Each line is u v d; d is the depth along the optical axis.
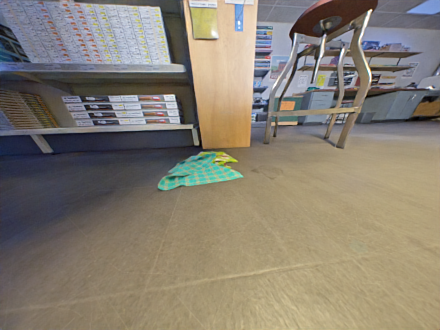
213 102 0.627
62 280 0.133
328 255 0.149
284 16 2.218
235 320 0.103
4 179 0.394
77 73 0.667
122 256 0.155
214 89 0.601
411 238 0.166
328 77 2.725
